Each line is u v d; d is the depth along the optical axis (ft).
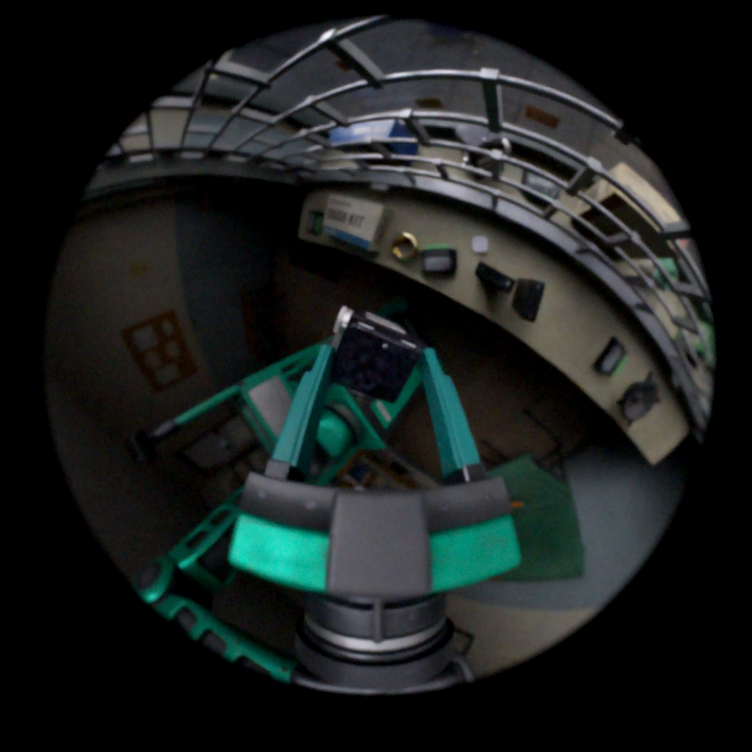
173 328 3.553
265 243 5.007
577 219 0.387
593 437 2.047
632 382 0.633
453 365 3.650
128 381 2.441
